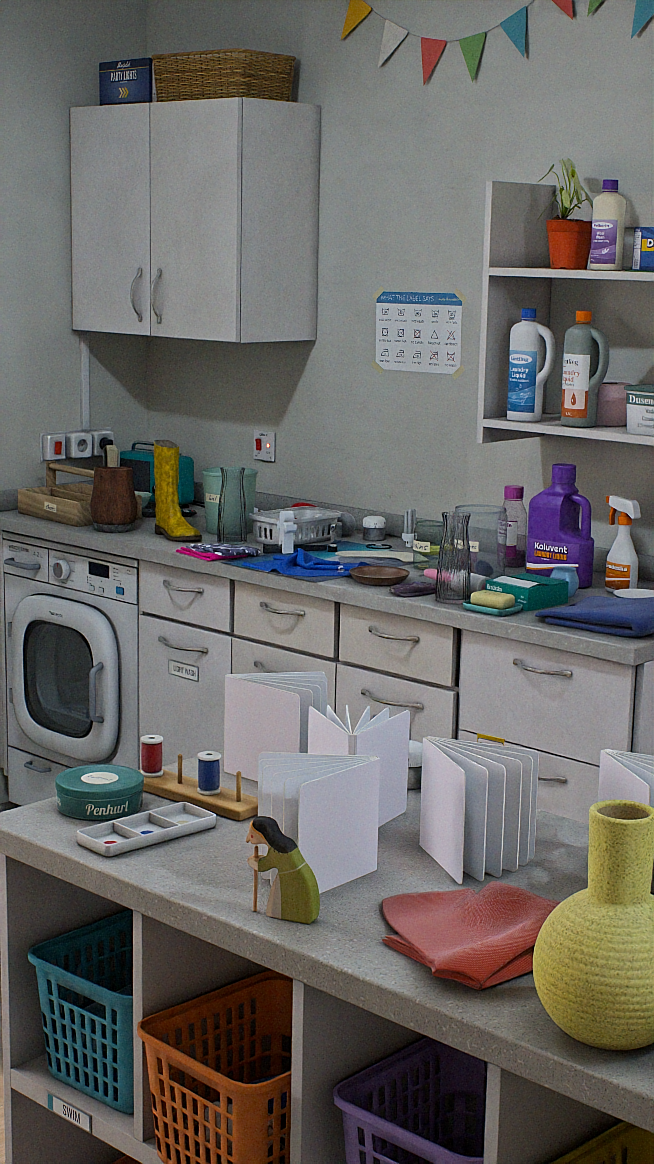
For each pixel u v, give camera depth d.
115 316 4.873
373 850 2.163
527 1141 1.824
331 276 4.709
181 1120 2.104
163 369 5.245
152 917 2.098
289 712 2.454
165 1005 2.204
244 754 2.531
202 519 4.873
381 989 1.838
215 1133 2.056
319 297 4.751
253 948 1.974
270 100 4.501
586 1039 1.685
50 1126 2.479
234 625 4.258
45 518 4.814
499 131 4.249
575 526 4.028
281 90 4.619
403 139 4.465
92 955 2.449
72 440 5.061
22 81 4.785
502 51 4.210
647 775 2.110
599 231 3.804
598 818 1.673
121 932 2.489
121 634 4.604
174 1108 2.248
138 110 4.684
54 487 4.981
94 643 4.620
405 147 4.464
